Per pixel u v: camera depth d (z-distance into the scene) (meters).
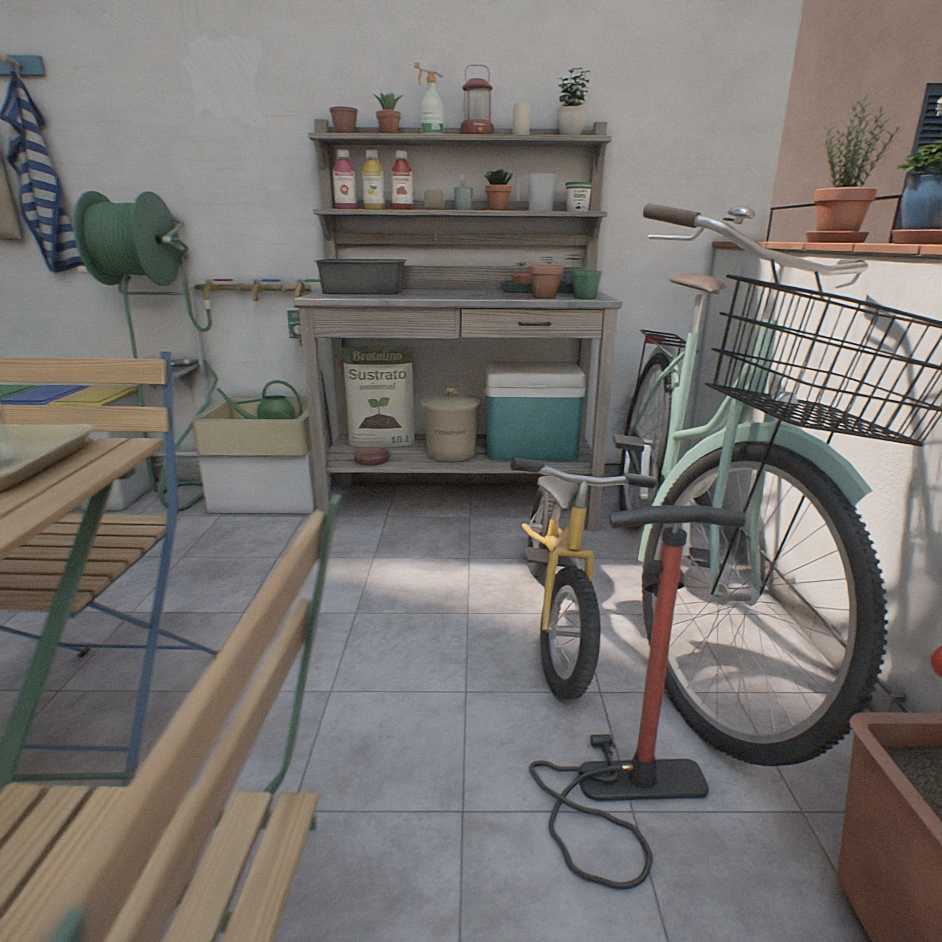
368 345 2.573
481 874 1.074
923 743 0.973
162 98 2.250
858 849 0.971
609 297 2.163
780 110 2.274
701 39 2.193
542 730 1.389
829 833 1.154
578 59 2.213
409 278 2.422
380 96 2.161
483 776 1.270
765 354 1.309
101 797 0.698
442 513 2.477
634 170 2.342
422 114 2.166
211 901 0.590
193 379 2.620
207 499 2.435
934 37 4.569
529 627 1.756
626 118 2.280
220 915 0.578
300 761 1.302
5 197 2.303
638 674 1.570
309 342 2.087
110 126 2.282
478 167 2.336
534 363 2.420
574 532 1.510
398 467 2.270
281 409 2.423
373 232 2.416
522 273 2.373
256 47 2.195
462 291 2.356
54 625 0.859
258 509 2.452
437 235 2.380
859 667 1.022
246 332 2.551
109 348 2.572
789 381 1.855
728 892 1.048
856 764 0.961
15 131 2.226
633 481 1.539
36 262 2.450
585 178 2.351
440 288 2.436
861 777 0.949
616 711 1.447
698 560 1.857
